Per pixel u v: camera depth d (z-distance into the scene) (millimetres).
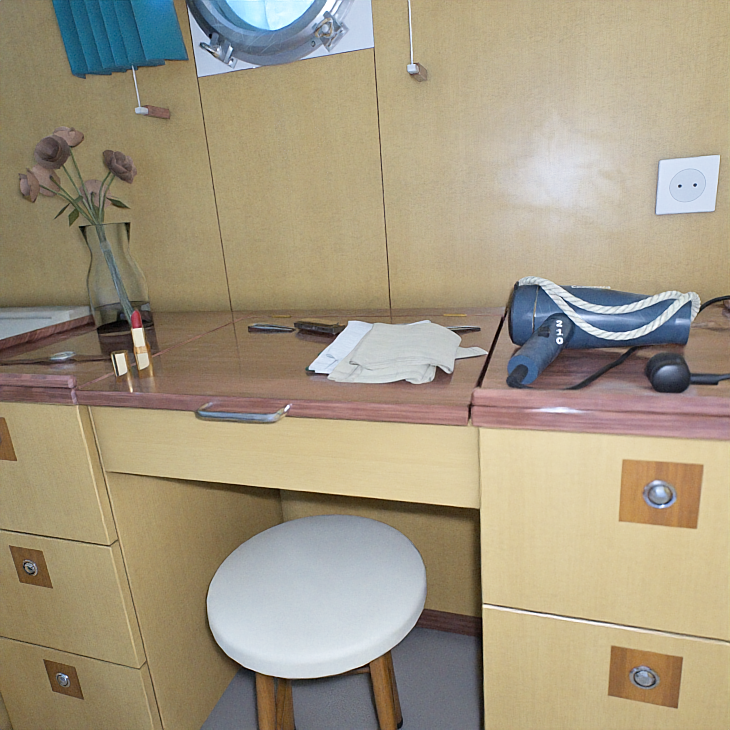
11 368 842
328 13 930
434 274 1036
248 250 1141
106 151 986
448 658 1192
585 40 856
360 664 694
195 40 1048
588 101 879
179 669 935
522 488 562
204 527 996
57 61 1150
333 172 1039
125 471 756
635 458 518
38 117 1204
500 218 971
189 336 966
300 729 1057
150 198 1177
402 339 723
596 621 584
